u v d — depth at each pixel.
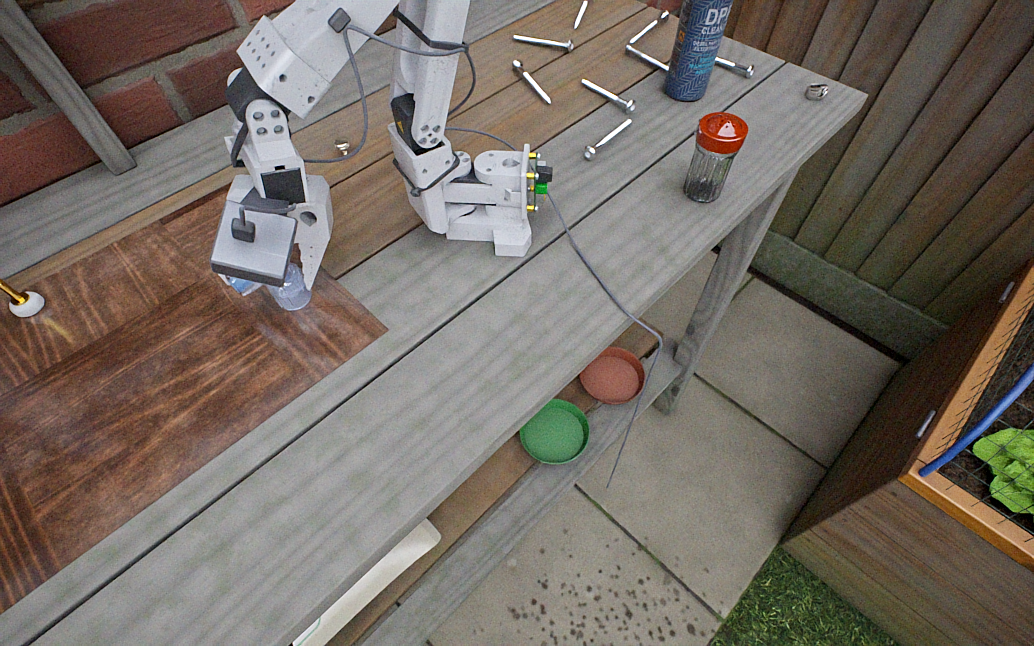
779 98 0.631
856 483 0.950
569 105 0.627
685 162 0.566
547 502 0.983
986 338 0.884
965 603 0.834
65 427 0.399
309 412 0.404
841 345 1.440
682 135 0.592
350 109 0.628
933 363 1.095
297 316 0.455
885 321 1.392
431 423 0.398
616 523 1.181
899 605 0.963
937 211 1.152
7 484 0.375
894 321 1.374
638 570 1.126
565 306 0.459
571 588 1.108
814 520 1.026
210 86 0.628
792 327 1.475
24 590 0.336
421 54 0.320
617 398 1.100
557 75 0.664
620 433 1.060
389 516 0.360
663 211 0.524
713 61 0.594
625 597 1.097
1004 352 0.859
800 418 1.320
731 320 1.491
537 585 1.112
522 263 0.490
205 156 0.581
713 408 1.338
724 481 1.232
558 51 0.696
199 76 0.613
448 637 1.060
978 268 1.159
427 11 0.336
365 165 0.570
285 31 0.321
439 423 0.398
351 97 0.642
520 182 0.449
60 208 0.536
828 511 0.982
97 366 0.429
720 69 0.668
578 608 1.086
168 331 0.448
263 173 0.336
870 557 0.938
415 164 0.404
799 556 1.111
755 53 0.688
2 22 0.436
